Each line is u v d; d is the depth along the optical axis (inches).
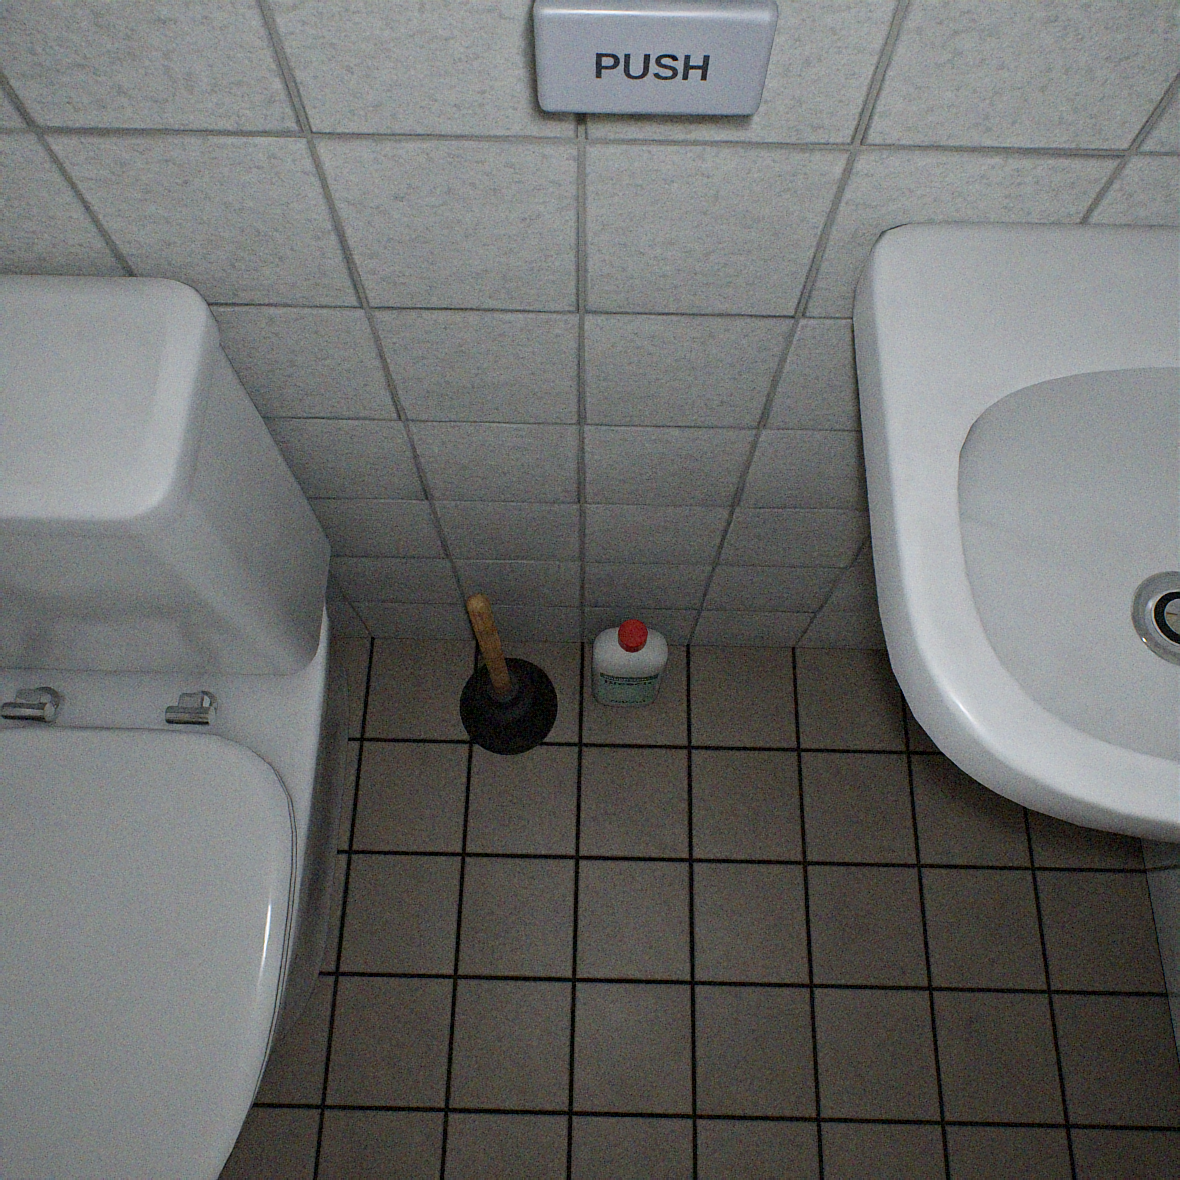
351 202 22.49
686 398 30.04
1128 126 19.94
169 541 24.17
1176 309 21.62
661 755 51.69
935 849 50.02
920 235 22.32
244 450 27.64
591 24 13.82
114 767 33.27
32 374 23.35
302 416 31.60
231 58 18.93
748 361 28.10
